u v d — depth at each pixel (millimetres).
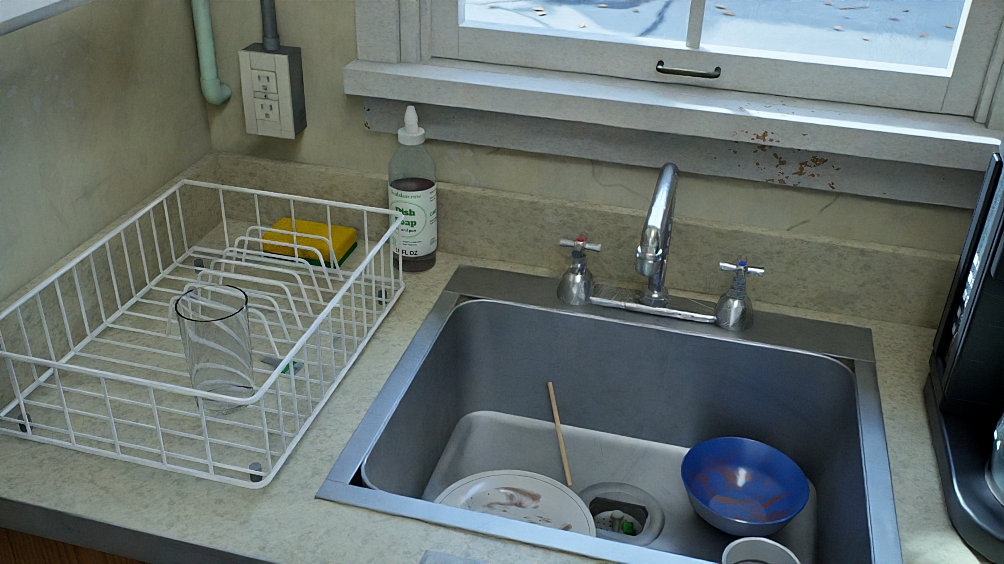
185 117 1290
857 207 1166
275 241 1182
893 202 1151
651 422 1235
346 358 1102
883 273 1176
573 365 1228
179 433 949
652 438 1246
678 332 1169
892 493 927
